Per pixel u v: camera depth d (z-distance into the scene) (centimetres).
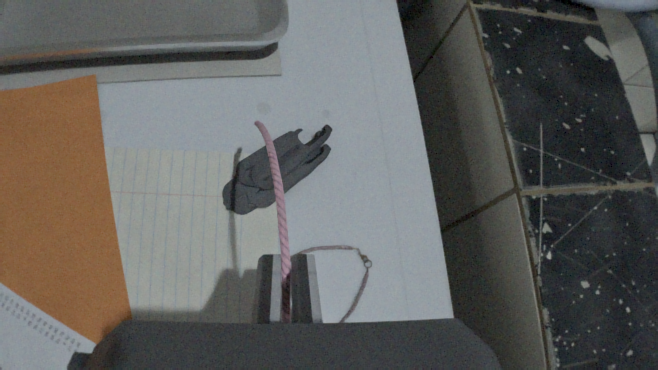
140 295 26.8
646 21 38.9
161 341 11.2
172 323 11.9
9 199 26.3
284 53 34.3
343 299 29.3
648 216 31.8
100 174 28.6
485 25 34.2
